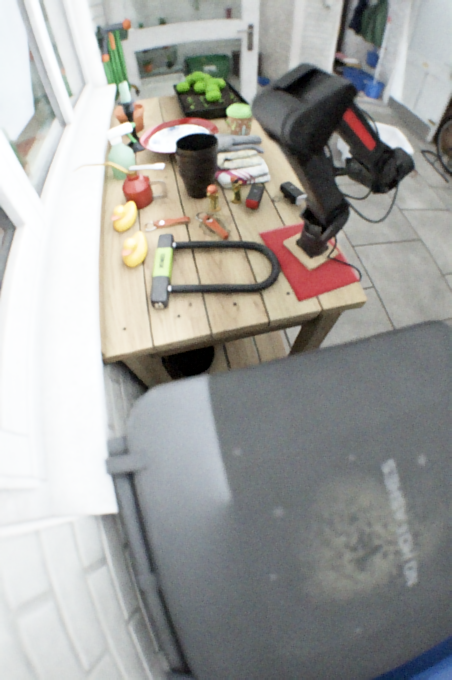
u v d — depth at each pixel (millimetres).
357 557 258
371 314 1488
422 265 1626
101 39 748
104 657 200
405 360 354
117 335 559
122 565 369
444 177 2052
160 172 759
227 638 227
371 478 294
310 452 310
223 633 230
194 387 357
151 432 333
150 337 557
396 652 195
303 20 1701
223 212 681
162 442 325
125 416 647
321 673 194
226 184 698
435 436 307
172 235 613
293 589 248
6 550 166
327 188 424
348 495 288
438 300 1523
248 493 295
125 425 638
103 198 700
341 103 257
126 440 364
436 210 1858
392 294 1538
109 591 294
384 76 2539
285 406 336
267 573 257
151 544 291
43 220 473
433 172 2097
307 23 1733
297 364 365
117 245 650
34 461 321
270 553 267
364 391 338
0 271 364
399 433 312
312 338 779
